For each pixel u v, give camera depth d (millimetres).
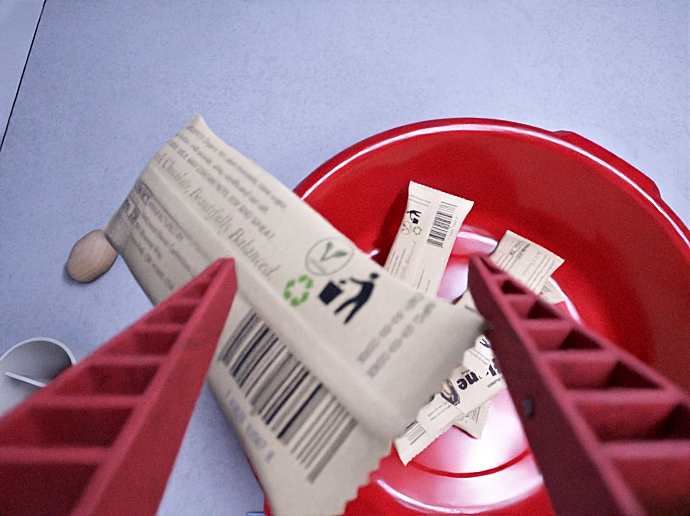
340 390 109
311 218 140
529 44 647
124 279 548
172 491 474
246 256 139
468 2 674
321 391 111
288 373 116
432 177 498
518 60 639
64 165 600
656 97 615
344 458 105
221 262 123
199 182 167
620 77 626
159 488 75
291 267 130
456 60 641
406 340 109
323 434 108
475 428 469
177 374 84
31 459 63
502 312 98
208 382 132
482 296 113
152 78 642
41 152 608
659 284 432
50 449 64
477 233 554
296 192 425
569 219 490
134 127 617
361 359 110
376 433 104
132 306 538
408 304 112
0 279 552
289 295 126
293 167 592
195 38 663
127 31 670
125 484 64
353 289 118
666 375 425
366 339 112
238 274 138
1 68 611
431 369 106
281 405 113
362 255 127
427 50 647
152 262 164
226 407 123
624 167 427
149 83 640
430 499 465
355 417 106
